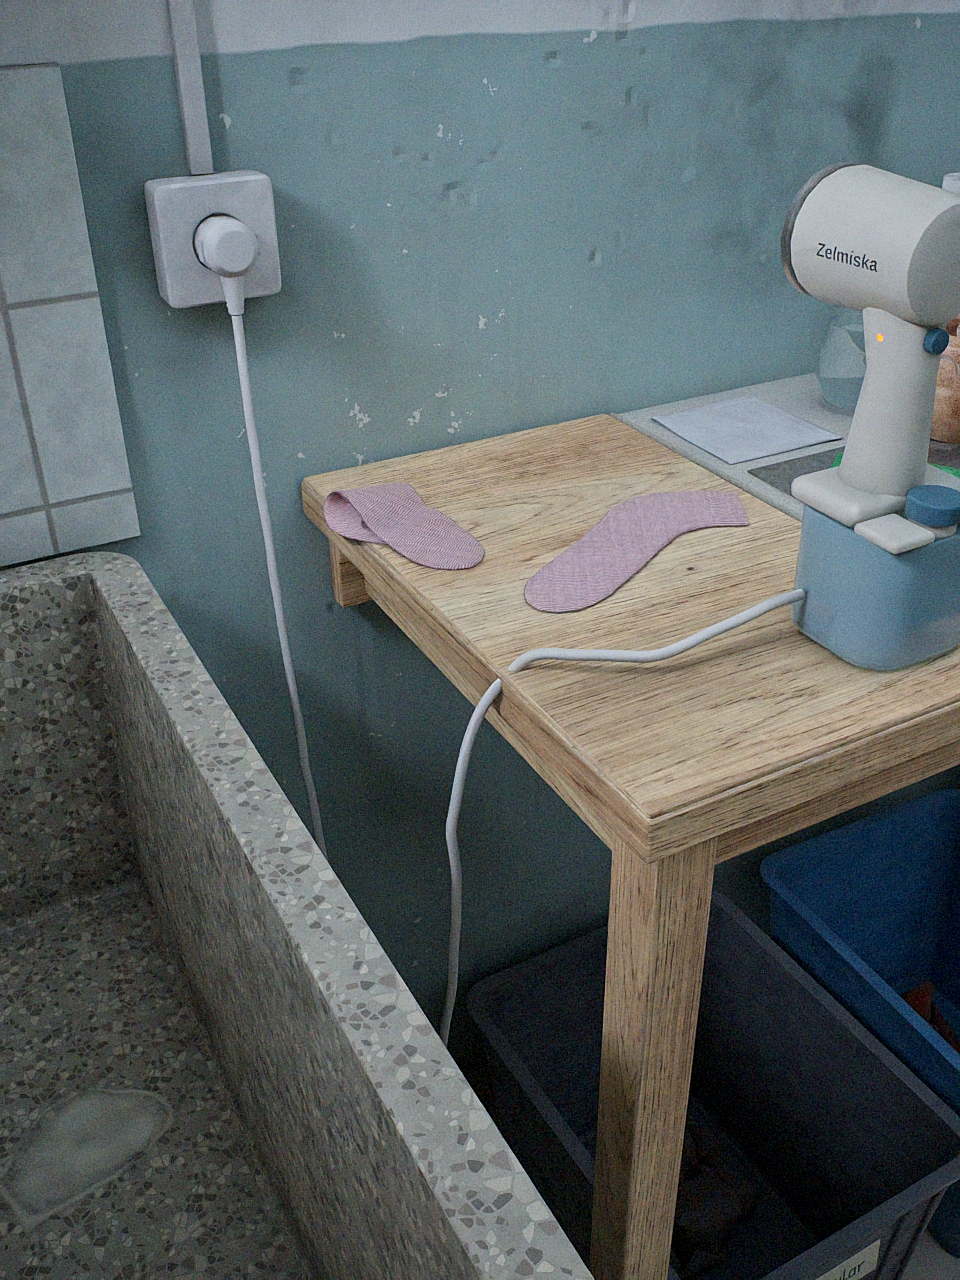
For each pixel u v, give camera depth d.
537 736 0.704
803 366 1.205
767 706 0.692
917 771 0.783
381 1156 0.510
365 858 1.226
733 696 0.702
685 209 1.055
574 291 1.040
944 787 1.697
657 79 0.985
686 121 1.016
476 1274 0.428
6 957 0.952
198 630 1.015
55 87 0.773
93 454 0.895
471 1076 1.461
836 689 0.706
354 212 0.915
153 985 0.925
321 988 0.541
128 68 0.796
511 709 0.727
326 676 1.100
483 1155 0.466
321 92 0.863
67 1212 0.761
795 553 0.857
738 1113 1.420
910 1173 1.176
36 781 0.943
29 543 0.902
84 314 0.846
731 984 1.383
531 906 1.385
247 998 0.705
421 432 1.031
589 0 0.927
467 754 0.750
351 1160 0.561
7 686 0.900
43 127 0.780
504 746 1.248
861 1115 1.225
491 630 0.771
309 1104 0.616
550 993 1.323
